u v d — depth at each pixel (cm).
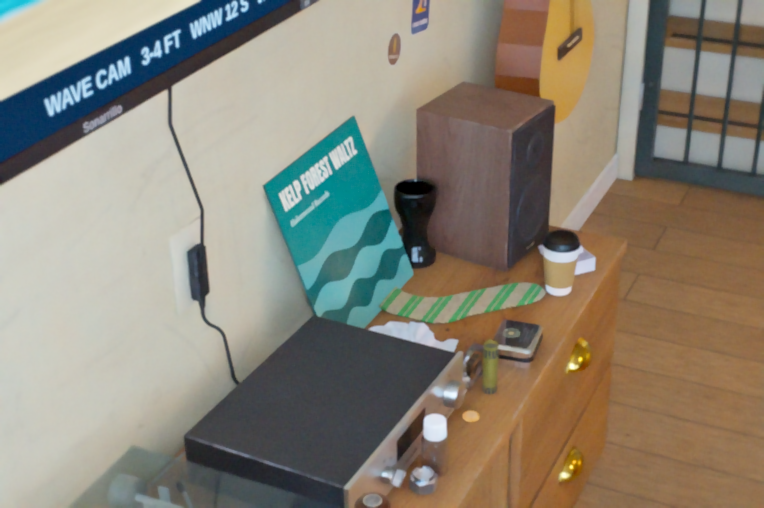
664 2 377.3
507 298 218.1
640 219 382.5
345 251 208.7
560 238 216.2
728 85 381.4
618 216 384.4
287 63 192.3
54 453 156.6
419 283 224.0
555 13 258.1
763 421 290.0
